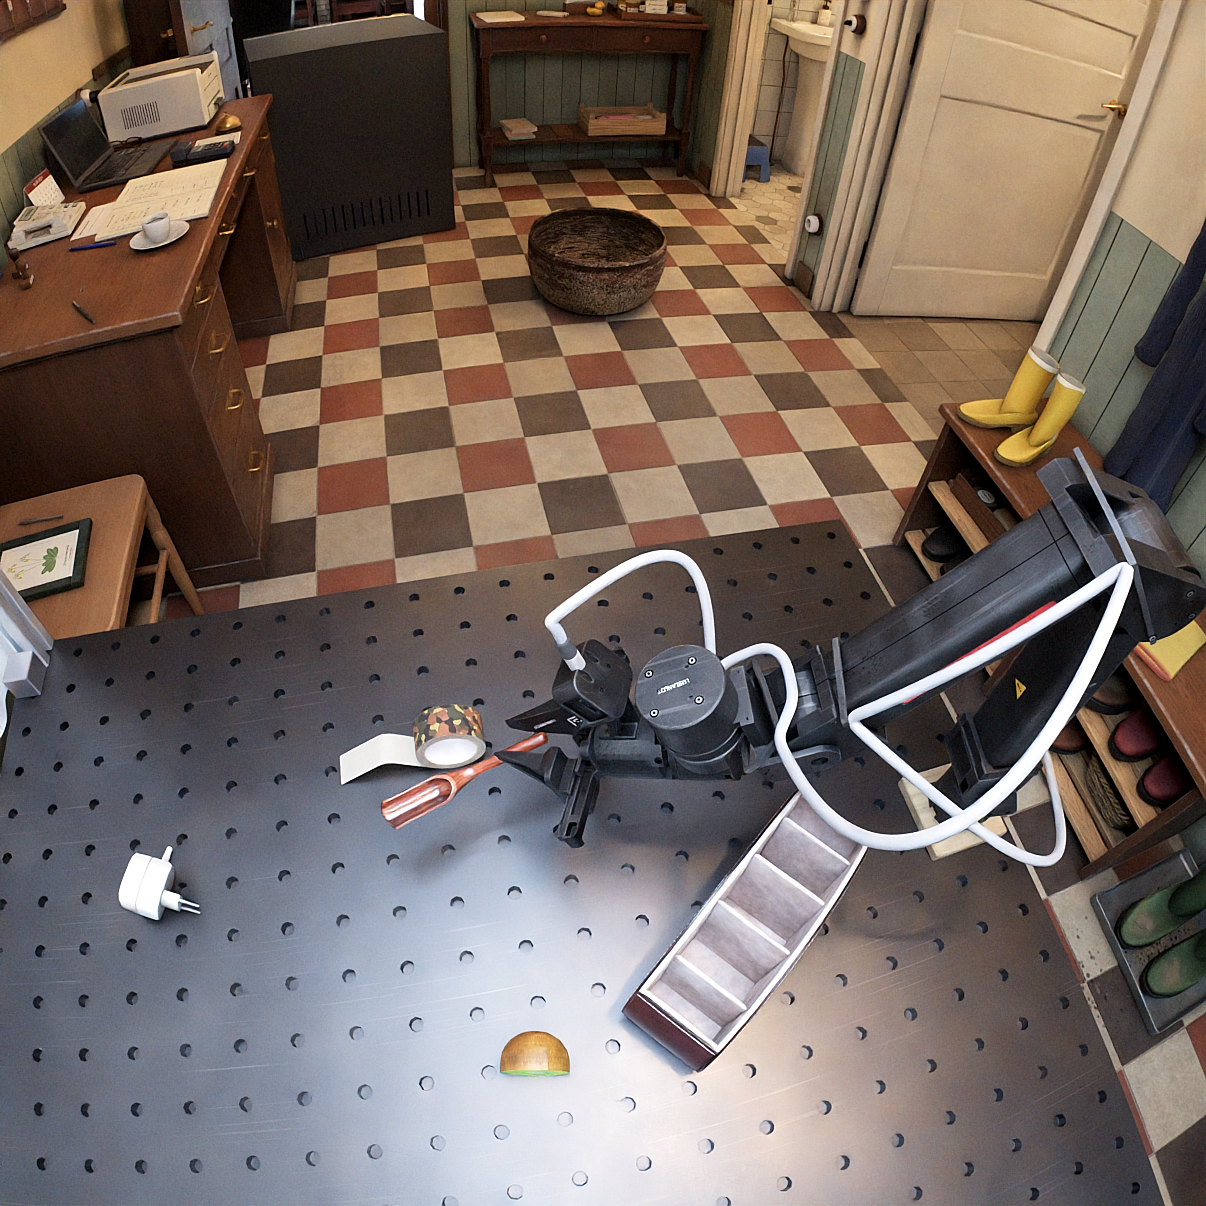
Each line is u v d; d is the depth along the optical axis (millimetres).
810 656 514
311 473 2049
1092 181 2399
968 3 1833
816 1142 522
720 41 3006
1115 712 1376
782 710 517
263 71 2227
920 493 1834
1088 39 1929
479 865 667
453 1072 549
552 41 2928
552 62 3265
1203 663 1207
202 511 1603
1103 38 1924
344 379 2336
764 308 2756
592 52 3265
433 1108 529
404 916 642
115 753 703
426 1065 551
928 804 708
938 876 675
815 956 626
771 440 2239
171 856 642
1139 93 1174
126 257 1366
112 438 1386
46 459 1365
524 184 3451
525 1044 526
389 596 855
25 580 1165
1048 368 1447
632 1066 561
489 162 3338
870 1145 518
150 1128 484
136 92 1783
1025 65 2005
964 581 438
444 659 806
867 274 2628
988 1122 525
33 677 724
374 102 2507
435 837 681
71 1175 441
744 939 555
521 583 878
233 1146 487
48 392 1256
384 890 644
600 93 3449
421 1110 527
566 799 563
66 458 1382
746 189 3579
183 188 1587
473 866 666
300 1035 565
